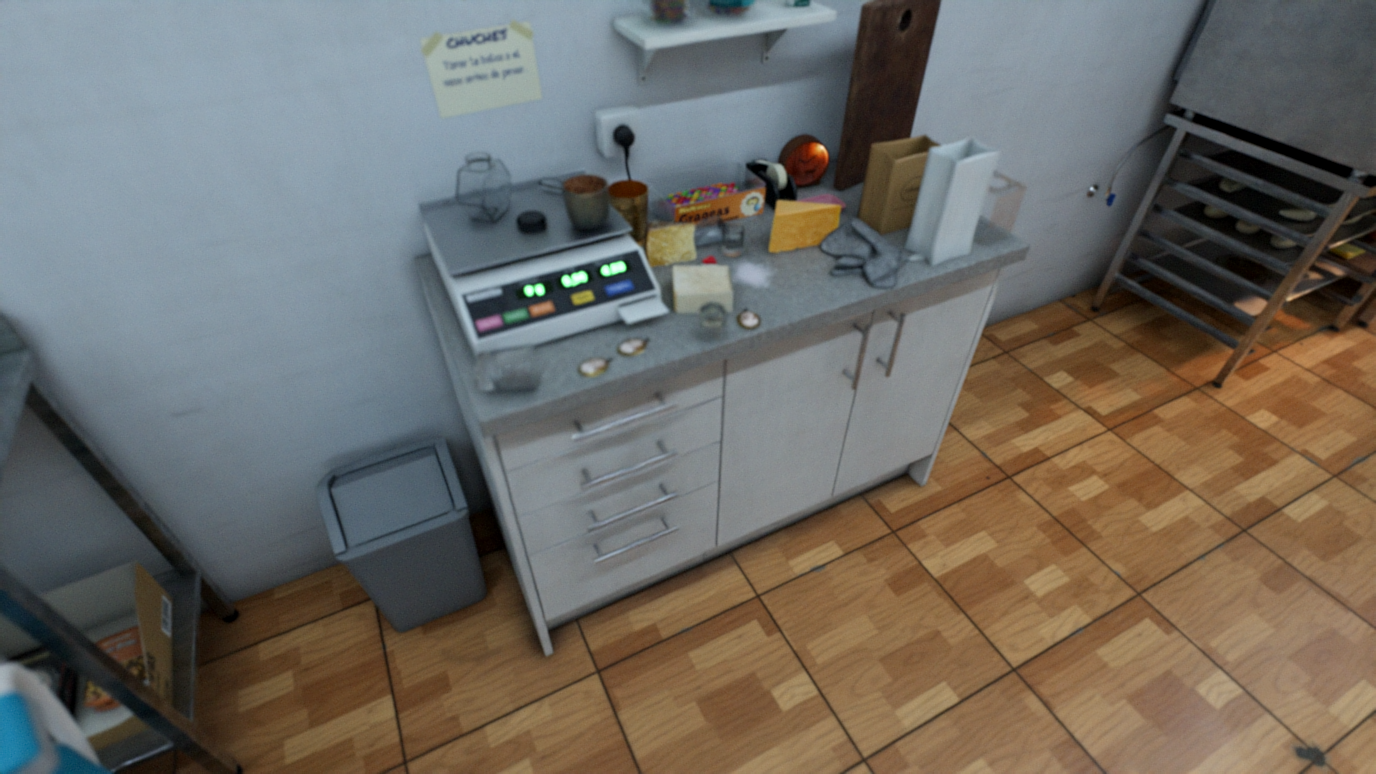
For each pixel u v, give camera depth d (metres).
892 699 1.595
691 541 1.652
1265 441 2.208
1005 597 1.792
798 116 1.656
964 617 1.749
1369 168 1.814
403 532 1.494
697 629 1.724
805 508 1.814
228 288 1.301
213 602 1.671
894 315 1.440
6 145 1.032
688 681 1.626
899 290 1.356
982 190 1.347
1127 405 2.331
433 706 1.581
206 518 1.585
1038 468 2.121
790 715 1.568
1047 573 1.845
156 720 1.248
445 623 1.734
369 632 1.716
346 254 1.363
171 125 1.109
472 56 1.248
